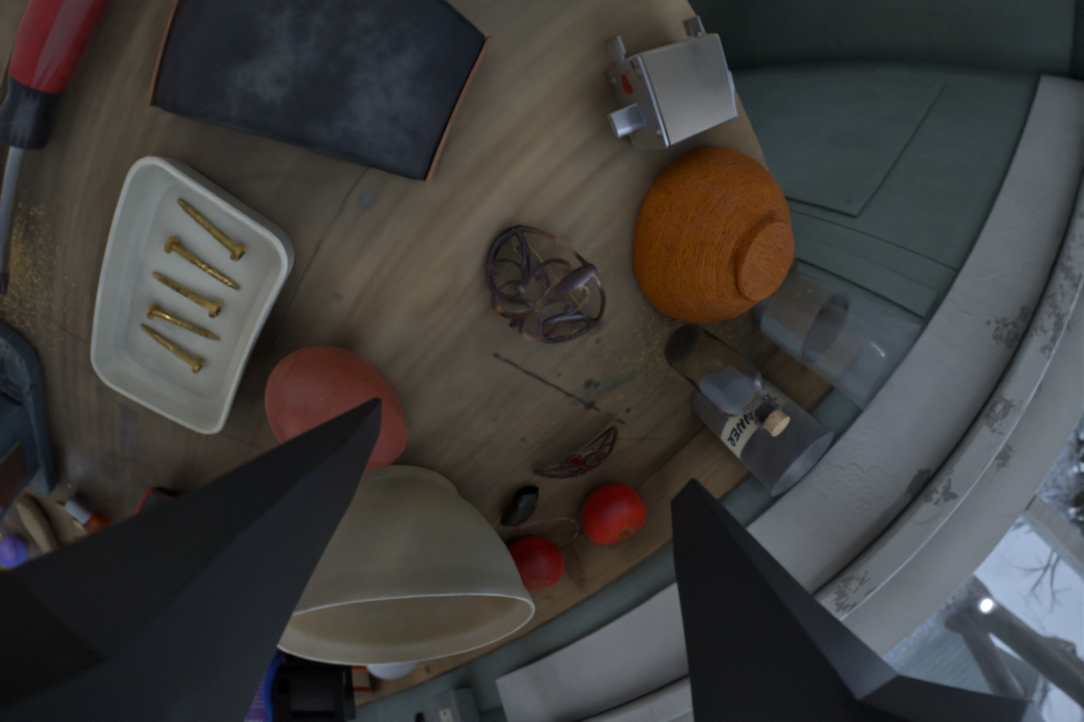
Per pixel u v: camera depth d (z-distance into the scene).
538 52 0.116
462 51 0.094
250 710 0.172
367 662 0.166
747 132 0.170
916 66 0.297
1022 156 0.151
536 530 0.329
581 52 0.121
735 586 0.052
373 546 0.131
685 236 0.159
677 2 0.116
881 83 0.339
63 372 0.083
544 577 0.282
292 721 0.132
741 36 0.567
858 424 0.230
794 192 0.397
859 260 0.296
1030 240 0.143
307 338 0.147
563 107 0.134
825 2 0.344
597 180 0.160
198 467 0.152
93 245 0.073
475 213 0.148
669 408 0.291
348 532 0.135
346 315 0.150
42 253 0.057
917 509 0.151
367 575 0.117
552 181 0.152
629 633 0.272
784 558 0.223
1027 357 0.120
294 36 0.061
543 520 0.321
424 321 0.168
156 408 0.109
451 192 0.139
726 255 0.156
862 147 0.336
